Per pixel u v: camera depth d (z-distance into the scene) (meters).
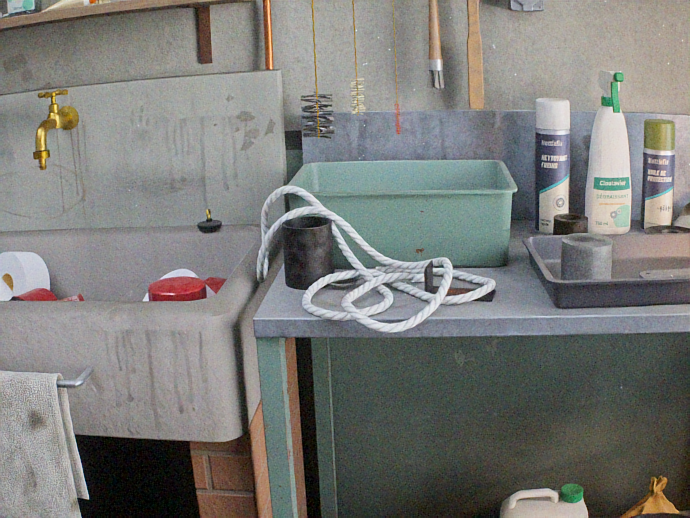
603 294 1.092
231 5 1.544
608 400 1.704
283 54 1.563
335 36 1.541
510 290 1.197
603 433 1.729
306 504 1.870
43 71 1.626
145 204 1.646
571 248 1.180
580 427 1.731
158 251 1.625
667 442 1.719
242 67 1.580
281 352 1.164
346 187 1.556
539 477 1.780
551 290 1.116
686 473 1.738
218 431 1.214
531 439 1.753
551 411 1.727
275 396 1.183
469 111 1.541
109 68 1.609
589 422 1.725
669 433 1.712
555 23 1.481
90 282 1.664
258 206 1.620
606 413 1.714
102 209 1.661
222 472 1.282
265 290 1.409
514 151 1.554
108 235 1.631
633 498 1.773
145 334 1.177
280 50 1.562
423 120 1.557
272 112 1.560
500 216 1.273
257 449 1.321
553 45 1.495
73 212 1.670
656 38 1.461
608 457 1.746
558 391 1.711
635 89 1.498
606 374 1.686
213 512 1.309
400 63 1.543
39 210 1.678
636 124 1.505
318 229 1.217
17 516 1.235
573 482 1.775
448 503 1.826
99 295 1.671
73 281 1.668
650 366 1.669
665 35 1.456
